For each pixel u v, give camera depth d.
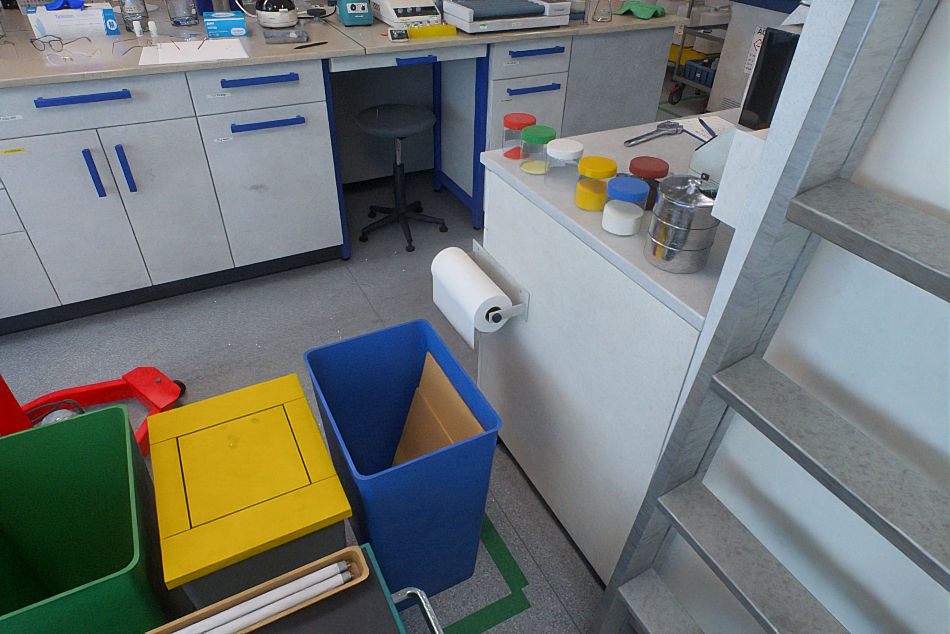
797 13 1.376
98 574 1.339
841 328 0.696
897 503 0.568
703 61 4.489
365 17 2.348
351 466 1.052
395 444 1.579
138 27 2.116
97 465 1.197
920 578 0.690
